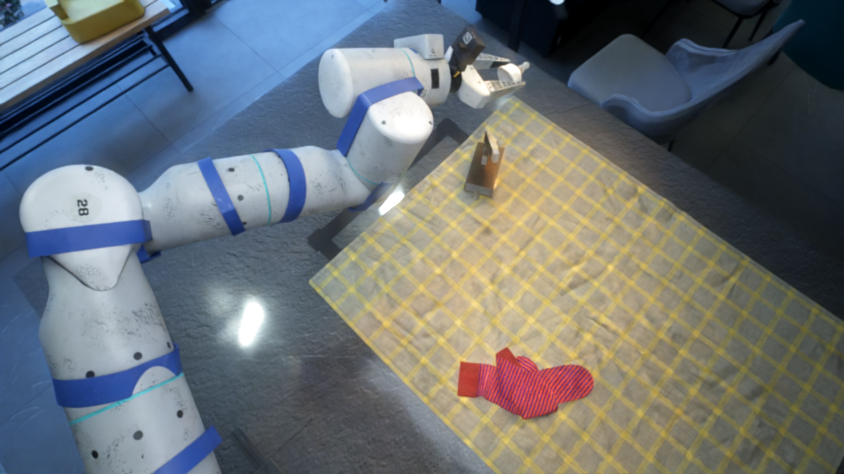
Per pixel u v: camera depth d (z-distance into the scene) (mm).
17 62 1880
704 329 951
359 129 653
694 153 2193
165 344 477
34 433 1692
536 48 2414
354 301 982
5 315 1882
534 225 1055
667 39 2511
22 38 1938
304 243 1041
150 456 426
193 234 574
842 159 2172
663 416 880
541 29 2302
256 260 1025
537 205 1077
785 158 2177
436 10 1358
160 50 2121
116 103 2350
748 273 1002
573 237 1041
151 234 548
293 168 626
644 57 1841
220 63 2461
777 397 893
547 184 1101
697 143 2218
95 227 439
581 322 959
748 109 2303
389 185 718
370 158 660
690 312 966
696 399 893
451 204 1080
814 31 1725
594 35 2528
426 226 1056
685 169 1117
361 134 649
